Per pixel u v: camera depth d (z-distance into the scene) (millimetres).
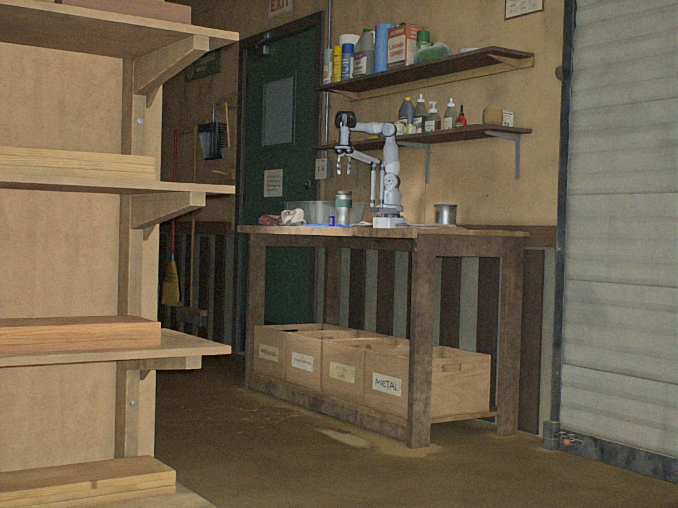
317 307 5241
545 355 3722
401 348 3890
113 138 2454
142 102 2403
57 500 2123
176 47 2141
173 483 2284
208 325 6504
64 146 2382
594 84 3468
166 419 3899
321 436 3656
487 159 4031
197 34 2051
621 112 3341
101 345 2002
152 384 2541
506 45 3936
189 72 6802
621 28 3358
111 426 2479
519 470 3211
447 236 3541
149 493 2243
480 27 4079
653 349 3186
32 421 2361
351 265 4911
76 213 2405
